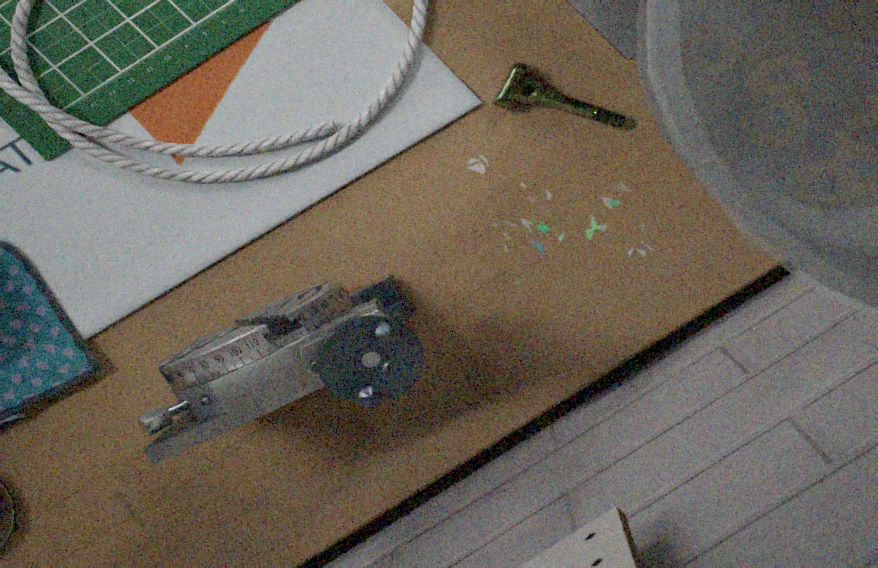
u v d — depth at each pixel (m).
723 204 0.694
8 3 0.695
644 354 0.729
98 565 0.685
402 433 0.688
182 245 0.690
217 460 0.688
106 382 0.690
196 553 0.686
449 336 0.691
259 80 0.696
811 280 0.675
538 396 0.689
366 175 0.695
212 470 0.688
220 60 0.696
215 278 0.692
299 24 0.697
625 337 0.691
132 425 0.689
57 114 0.678
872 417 0.467
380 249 0.693
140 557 0.686
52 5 0.695
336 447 0.688
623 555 0.423
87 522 0.686
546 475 0.625
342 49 0.696
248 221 0.690
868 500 0.409
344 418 0.689
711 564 0.431
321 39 0.697
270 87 0.696
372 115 0.687
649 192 0.694
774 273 0.730
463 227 0.693
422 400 0.689
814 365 0.553
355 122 0.686
